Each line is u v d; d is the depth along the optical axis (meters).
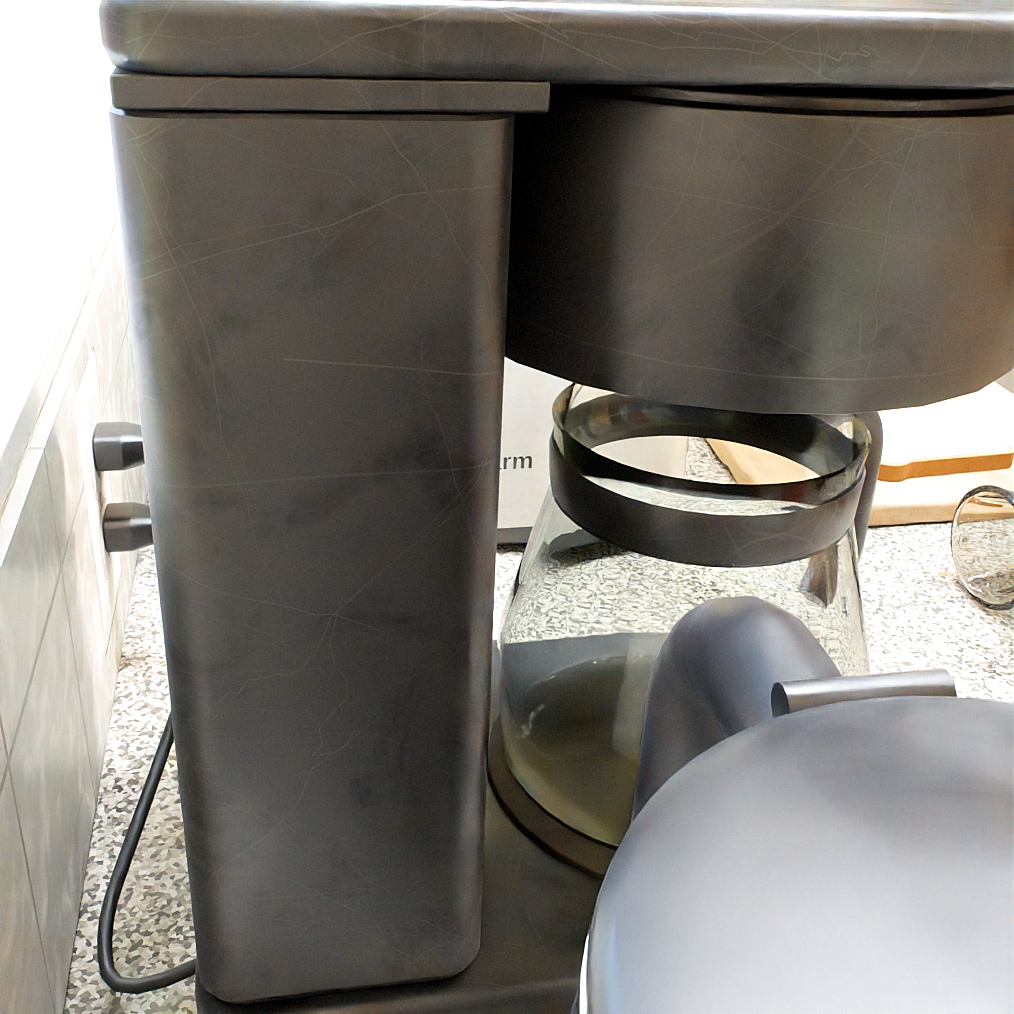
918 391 0.296
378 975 0.342
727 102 0.269
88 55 0.997
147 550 0.656
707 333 0.284
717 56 0.241
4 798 0.320
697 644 0.228
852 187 0.267
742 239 0.273
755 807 0.153
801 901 0.137
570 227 0.289
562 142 0.283
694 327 0.284
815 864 0.142
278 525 0.272
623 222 0.281
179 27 0.220
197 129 0.231
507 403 0.627
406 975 0.344
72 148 0.782
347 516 0.274
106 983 0.374
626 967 0.132
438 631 0.293
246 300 0.248
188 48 0.222
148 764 0.495
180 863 0.446
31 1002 0.340
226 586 0.277
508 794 0.422
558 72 0.238
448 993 0.349
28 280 0.518
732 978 0.128
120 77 0.224
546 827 0.408
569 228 0.290
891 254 0.276
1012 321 0.312
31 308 0.484
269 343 0.253
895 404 0.296
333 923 0.330
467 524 0.282
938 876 0.140
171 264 0.242
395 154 0.240
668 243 0.278
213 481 0.264
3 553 0.336
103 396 0.549
